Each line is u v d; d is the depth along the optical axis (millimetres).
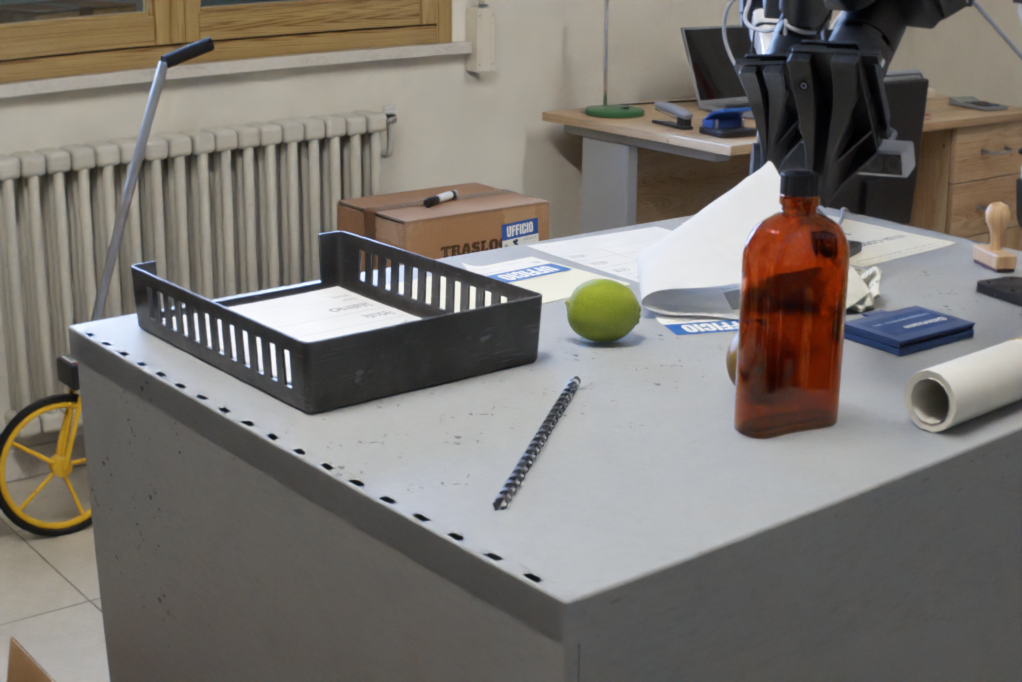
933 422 1216
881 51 1233
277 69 3610
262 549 1240
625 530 1028
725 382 1341
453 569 1016
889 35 1246
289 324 1480
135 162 3027
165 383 1334
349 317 1505
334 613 1162
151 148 3308
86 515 3146
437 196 3485
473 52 3924
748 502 1075
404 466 1142
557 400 1270
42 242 3203
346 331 1457
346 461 1151
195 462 1313
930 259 1807
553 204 4267
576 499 1081
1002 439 1209
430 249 3372
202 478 1308
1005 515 1243
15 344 3225
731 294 1635
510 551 995
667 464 1148
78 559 3010
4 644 2645
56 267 3275
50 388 3293
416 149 3927
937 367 1212
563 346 1444
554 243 1864
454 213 3398
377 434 1209
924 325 1466
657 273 1557
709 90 4160
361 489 1097
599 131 3954
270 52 3589
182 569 1383
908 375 1362
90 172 3367
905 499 1135
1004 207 1740
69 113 3298
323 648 1188
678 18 4402
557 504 1072
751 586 1037
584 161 4030
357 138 3653
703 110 4136
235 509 1266
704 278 1539
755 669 1065
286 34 3630
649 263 1591
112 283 3335
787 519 1046
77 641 2669
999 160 4327
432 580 1040
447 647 1041
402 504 1071
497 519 1046
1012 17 4800
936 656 1227
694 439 1200
